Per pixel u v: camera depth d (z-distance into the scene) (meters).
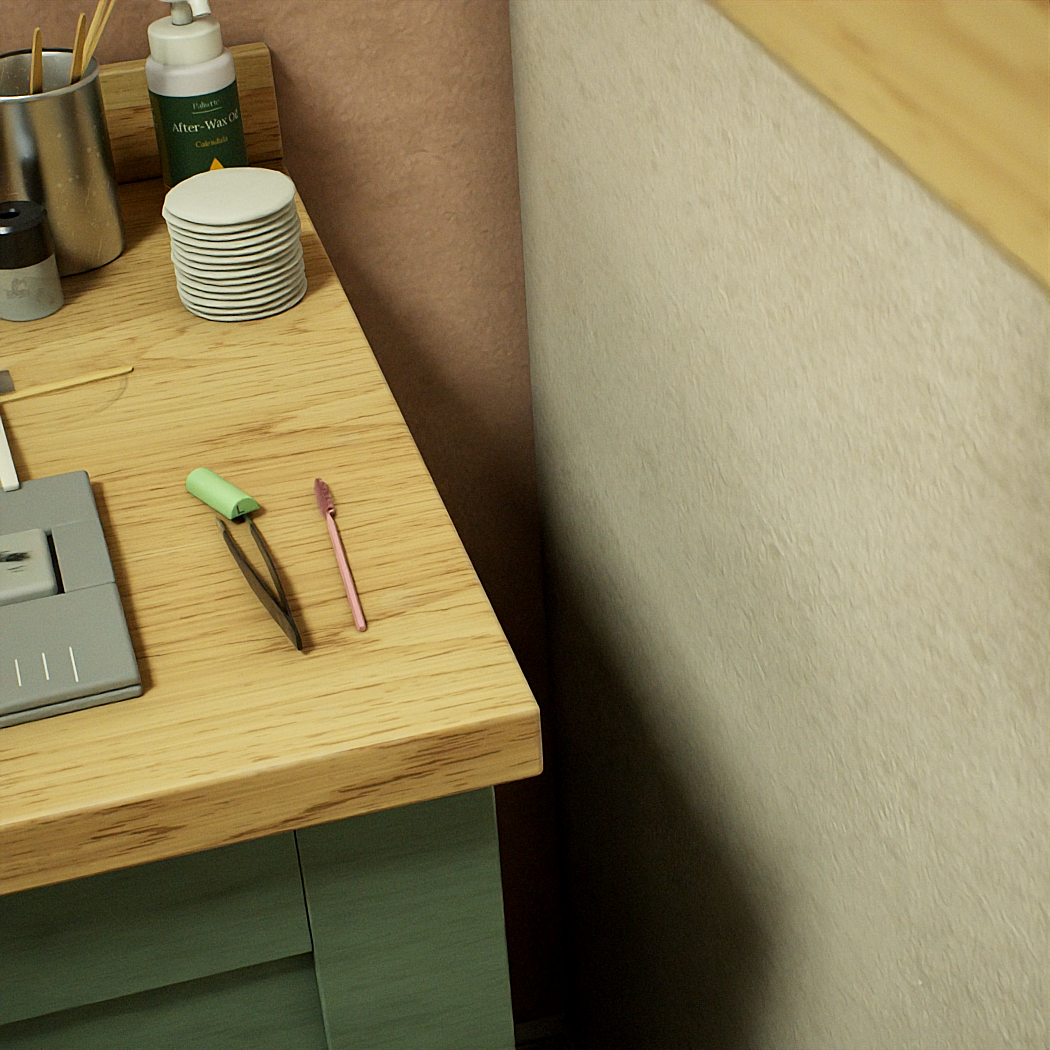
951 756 0.645
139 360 0.843
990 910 0.639
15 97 0.863
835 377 0.680
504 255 1.105
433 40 1.026
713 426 0.826
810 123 0.656
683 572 0.916
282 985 0.706
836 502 0.703
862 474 0.673
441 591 0.687
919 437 0.620
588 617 1.129
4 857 0.603
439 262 1.096
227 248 0.846
